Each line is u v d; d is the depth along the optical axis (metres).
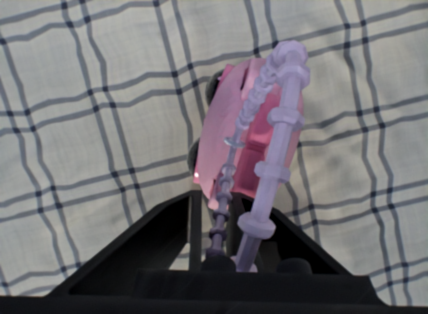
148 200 0.183
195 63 0.171
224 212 0.084
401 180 0.180
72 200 0.183
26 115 0.176
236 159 0.119
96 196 0.183
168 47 0.170
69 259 0.189
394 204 0.182
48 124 0.177
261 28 0.168
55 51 0.171
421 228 0.184
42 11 0.168
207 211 0.183
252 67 0.114
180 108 0.175
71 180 0.181
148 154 0.179
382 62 0.170
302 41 0.168
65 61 0.171
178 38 0.169
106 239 0.187
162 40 0.169
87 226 0.185
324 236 0.184
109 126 0.177
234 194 0.094
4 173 0.181
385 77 0.171
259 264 0.058
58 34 0.169
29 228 0.186
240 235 0.071
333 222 0.181
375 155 0.178
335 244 0.183
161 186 0.181
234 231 0.081
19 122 0.177
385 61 0.170
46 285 0.191
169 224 0.087
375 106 0.174
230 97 0.120
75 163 0.180
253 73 0.112
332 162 0.176
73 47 0.170
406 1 0.165
